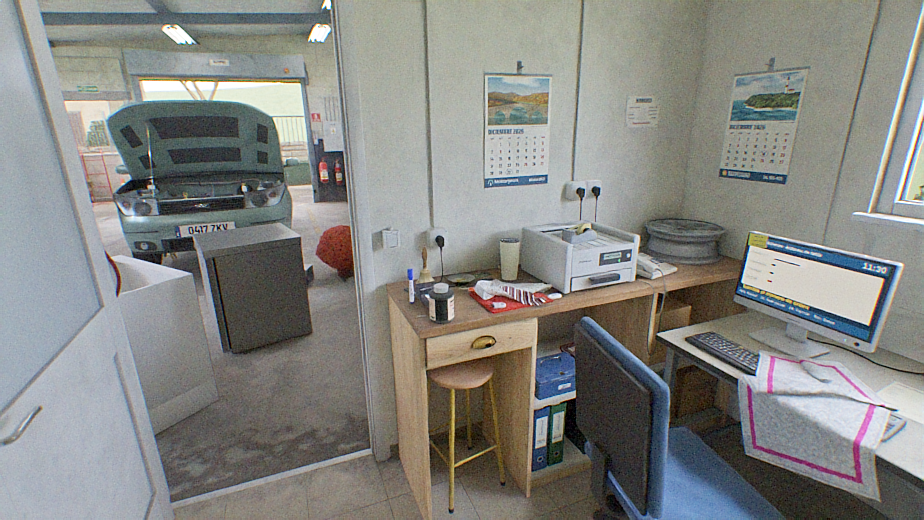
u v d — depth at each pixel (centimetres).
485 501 193.9
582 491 198.3
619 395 121.0
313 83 881.1
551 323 232.8
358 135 171.7
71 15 534.2
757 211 207.9
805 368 153.6
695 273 199.2
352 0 159.4
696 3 214.3
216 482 206.7
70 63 738.2
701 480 143.4
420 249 195.9
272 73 818.2
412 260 195.9
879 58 159.6
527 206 210.3
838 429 124.3
